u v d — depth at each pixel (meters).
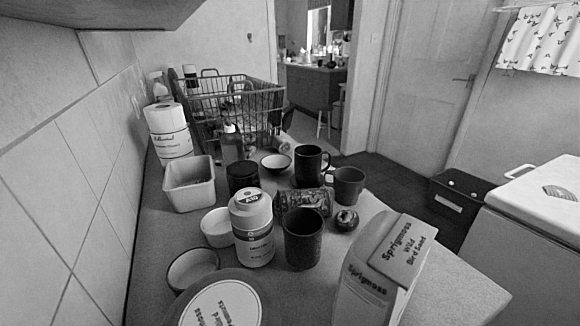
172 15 0.310
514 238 0.722
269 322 0.243
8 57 0.276
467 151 1.923
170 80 1.546
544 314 0.699
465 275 0.426
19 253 0.208
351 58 2.397
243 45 1.818
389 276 0.219
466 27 1.784
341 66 3.604
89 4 0.214
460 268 0.439
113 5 0.222
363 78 2.503
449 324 0.354
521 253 0.715
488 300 0.385
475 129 1.832
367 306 0.239
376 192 2.191
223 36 1.728
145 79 1.623
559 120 1.414
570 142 1.394
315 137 3.470
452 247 1.598
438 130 2.169
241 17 1.728
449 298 0.389
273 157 0.812
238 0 1.673
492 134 1.739
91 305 0.296
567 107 1.372
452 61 1.922
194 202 0.592
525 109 1.541
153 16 0.316
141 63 1.575
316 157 0.630
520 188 0.768
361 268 0.235
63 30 0.457
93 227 0.353
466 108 1.845
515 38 1.244
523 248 0.707
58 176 0.297
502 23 1.530
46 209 0.259
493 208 0.765
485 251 0.809
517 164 1.647
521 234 0.704
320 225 0.429
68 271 0.268
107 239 0.389
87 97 0.465
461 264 0.447
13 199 0.217
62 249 0.268
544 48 1.159
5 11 0.244
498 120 1.686
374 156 2.866
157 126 0.679
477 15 1.706
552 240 0.646
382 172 2.518
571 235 0.606
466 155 1.937
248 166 0.606
